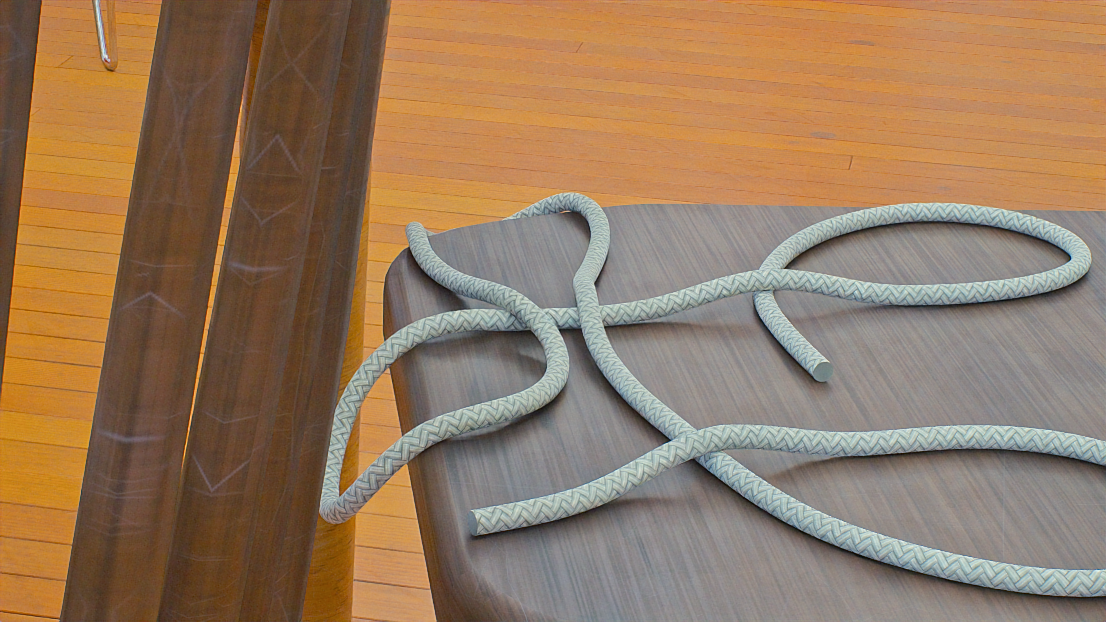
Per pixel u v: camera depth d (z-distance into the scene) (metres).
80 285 2.188
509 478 0.810
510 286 0.974
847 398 0.884
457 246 1.014
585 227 1.043
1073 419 0.875
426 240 0.996
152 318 0.347
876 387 0.894
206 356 0.429
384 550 1.737
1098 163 2.646
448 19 3.089
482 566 0.752
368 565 1.715
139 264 0.345
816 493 0.809
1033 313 0.970
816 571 0.758
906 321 0.957
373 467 0.831
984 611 0.738
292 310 0.425
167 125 0.337
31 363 2.021
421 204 2.430
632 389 0.864
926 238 1.048
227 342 0.423
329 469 0.882
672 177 2.541
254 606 0.517
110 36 2.795
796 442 0.826
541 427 0.849
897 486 0.817
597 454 0.831
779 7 3.215
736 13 3.177
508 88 2.817
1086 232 1.064
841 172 2.580
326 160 0.481
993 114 2.802
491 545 0.765
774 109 2.783
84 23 3.001
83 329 2.093
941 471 0.829
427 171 2.526
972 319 0.962
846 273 1.004
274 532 0.512
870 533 0.765
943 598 0.745
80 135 2.589
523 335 0.927
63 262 2.239
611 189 2.497
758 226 1.053
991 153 2.663
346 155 0.484
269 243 0.416
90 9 3.064
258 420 0.429
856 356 0.921
